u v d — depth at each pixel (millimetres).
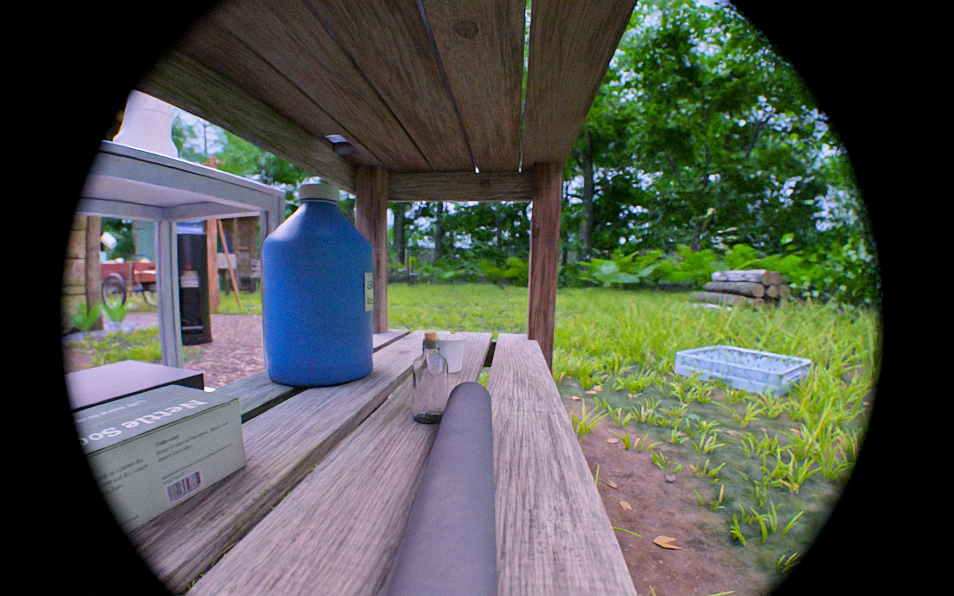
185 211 830
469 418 287
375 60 459
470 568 136
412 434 359
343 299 503
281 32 381
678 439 965
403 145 795
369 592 167
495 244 26468
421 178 1000
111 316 2542
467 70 486
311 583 169
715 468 825
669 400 1343
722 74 9716
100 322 2526
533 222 911
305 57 441
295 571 176
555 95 550
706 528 607
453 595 120
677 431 1055
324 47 422
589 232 14861
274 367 504
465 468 211
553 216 903
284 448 316
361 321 535
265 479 263
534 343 895
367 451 320
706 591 457
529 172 965
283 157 655
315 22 369
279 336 489
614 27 372
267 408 436
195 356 1854
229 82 478
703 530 603
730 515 639
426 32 402
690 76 9404
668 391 1459
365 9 354
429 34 415
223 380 1447
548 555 197
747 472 794
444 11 361
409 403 448
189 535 190
